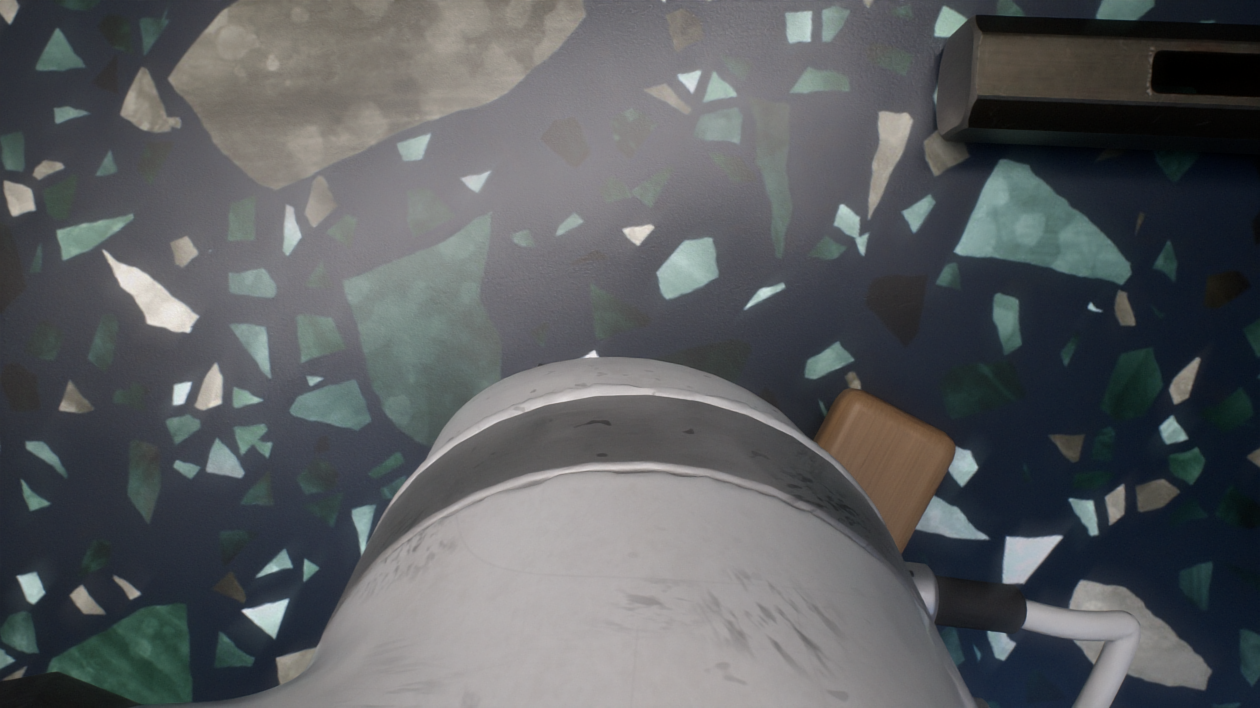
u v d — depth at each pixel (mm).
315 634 270
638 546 83
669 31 256
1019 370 256
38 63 266
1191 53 220
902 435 231
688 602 75
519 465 103
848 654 73
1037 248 254
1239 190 251
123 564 272
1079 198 253
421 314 264
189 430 269
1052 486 257
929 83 253
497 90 260
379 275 264
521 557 84
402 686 72
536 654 71
